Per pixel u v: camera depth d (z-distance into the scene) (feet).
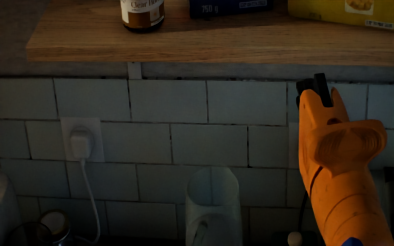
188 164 4.667
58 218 4.721
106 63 4.447
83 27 3.831
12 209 4.436
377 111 4.320
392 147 4.415
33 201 4.966
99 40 3.718
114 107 4.545
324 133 2.537
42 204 4.966
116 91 4.493
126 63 4.430
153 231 4.938
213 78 4.386
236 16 3.806
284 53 3.560
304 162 2.930
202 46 3.607
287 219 4.752
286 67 4.304
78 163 4.771
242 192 4.703
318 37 3.605
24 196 4.961
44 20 3.924
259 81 4.342
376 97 4.280
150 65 4.415
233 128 4.502
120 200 4.865
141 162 4.702
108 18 3.883
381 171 4.503
